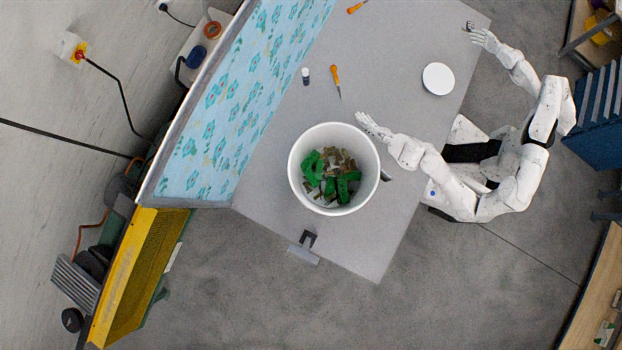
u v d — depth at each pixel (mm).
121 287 1313
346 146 1495
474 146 1712
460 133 2008
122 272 1318
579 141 2181
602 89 1937
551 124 1021
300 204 1559
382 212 1555
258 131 1485
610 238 2065
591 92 2085
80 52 1083
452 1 1633
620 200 2134
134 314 1553
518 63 1355
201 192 1144
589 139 2061
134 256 1324
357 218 1553
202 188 1135
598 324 2013
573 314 2061
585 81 2219
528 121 1195
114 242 1724
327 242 1546
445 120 1584
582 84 2256
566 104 1156
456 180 1303
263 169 1571
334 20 1623
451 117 1585
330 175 1561
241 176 1569
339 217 1554
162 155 741
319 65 1606
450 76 1565
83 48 1080
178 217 1607
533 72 1348
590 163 2327
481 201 1291
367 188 1321
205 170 1085
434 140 1577
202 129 912
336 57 1608
